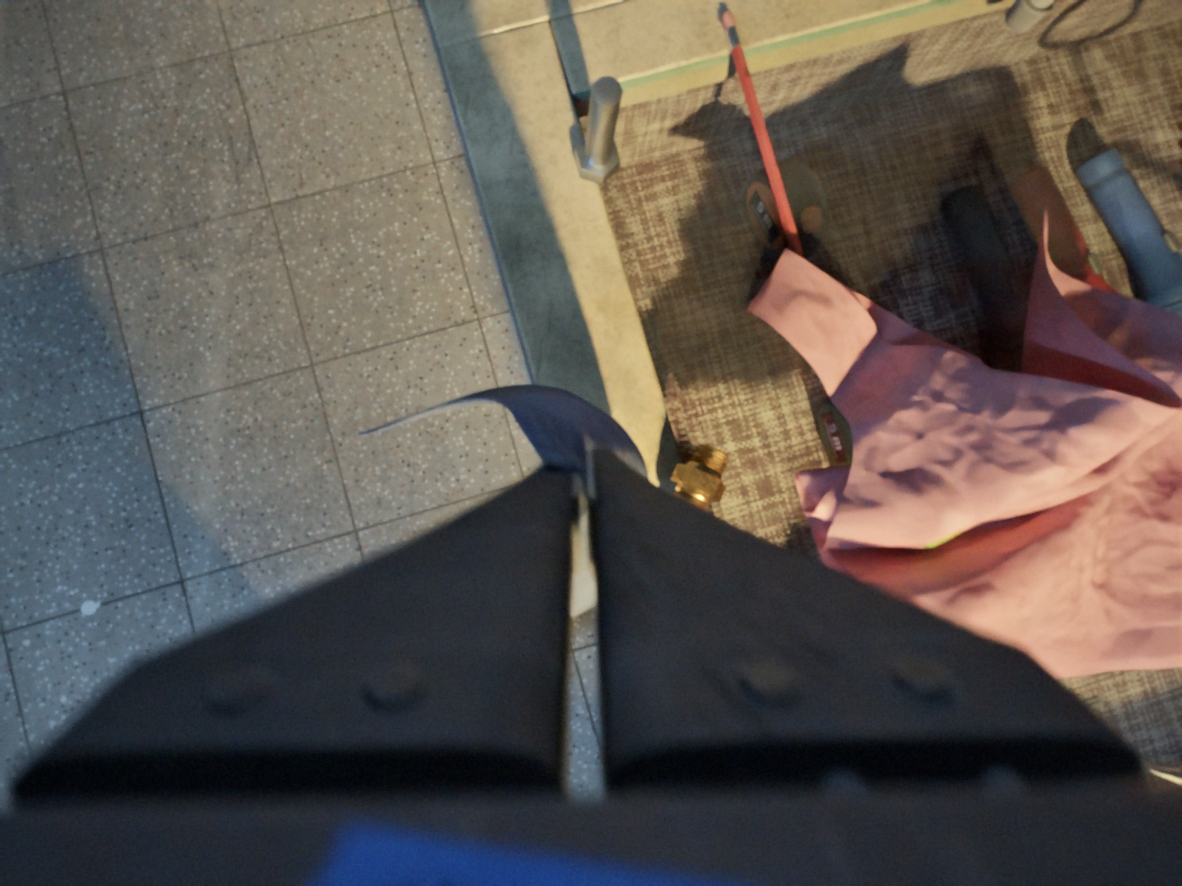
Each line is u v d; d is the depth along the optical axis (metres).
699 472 0.364
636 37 0.412
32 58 1.345
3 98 1.336
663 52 0.412
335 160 1.347
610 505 0.094
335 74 1.362
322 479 1.292
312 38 1.367
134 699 0.052
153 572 1.267
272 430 1.297
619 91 0.335
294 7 1.372
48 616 1.254
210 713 0.050
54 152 1.330
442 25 0.409
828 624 0.061
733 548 0.078
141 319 1.307
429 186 1.348
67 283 1.308
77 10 1.356
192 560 1.272
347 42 1.369
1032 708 0.050
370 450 1.300
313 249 1.330
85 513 1.272
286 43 1.364
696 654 0.057
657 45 0.412
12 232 1.314
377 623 0.062
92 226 1.320
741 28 0.415
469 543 0.081
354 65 1.365
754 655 0.057
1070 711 0.050
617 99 0.335
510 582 0.070
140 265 1.316
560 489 0.101
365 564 0.075
